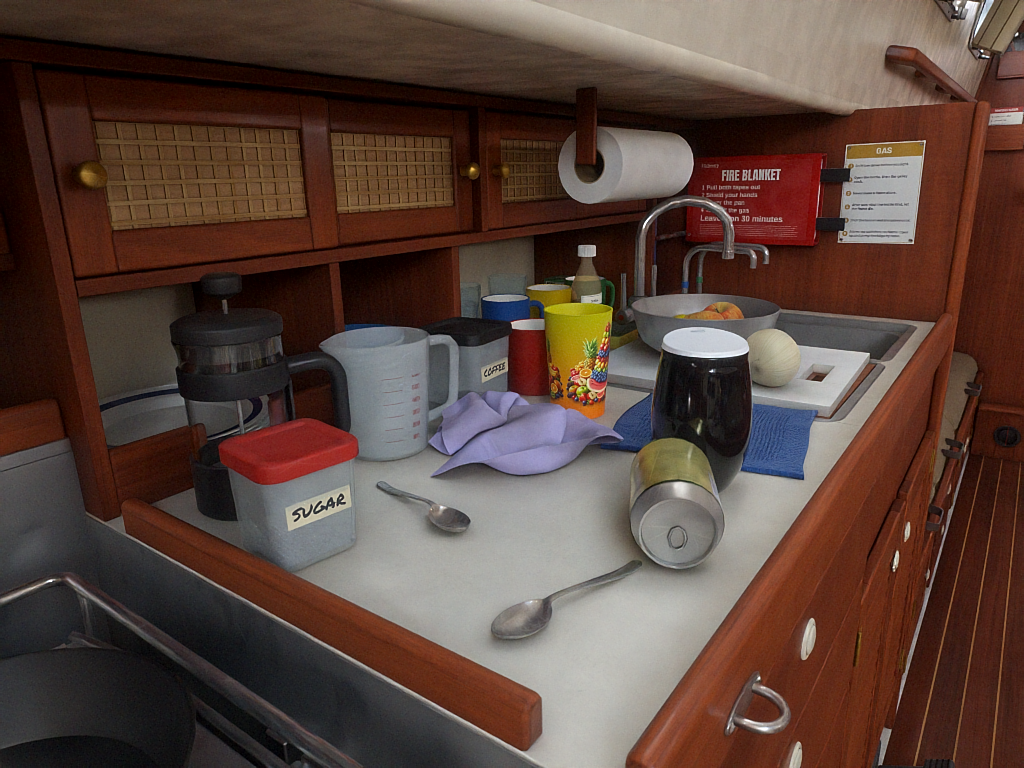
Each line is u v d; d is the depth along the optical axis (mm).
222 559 491
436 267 927
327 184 734
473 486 653
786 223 1367
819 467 677
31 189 527
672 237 1463
